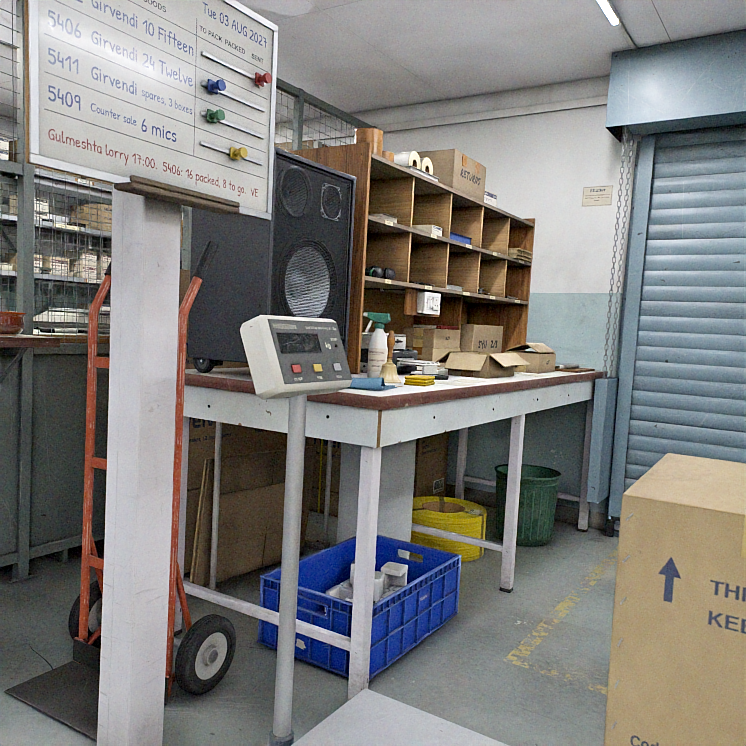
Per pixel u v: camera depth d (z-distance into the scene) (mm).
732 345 3250
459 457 3939
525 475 3527
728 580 976
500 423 3926
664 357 3407
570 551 3250
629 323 3455
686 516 999
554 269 3727
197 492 2671
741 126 3223
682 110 3096
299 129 3657
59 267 5139
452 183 2920
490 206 3204
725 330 3263
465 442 3928
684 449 3360
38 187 2541
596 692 1992
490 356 2534
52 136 1193
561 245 3702
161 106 1375
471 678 2025
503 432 3918
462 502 3284
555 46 3216
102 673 1515
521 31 3074
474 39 3180
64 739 1654
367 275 2487
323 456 3626
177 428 1765
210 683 1870
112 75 1279
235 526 2608
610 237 3567
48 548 2654
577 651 2238
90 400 1939
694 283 3333
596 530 3625
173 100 1398
